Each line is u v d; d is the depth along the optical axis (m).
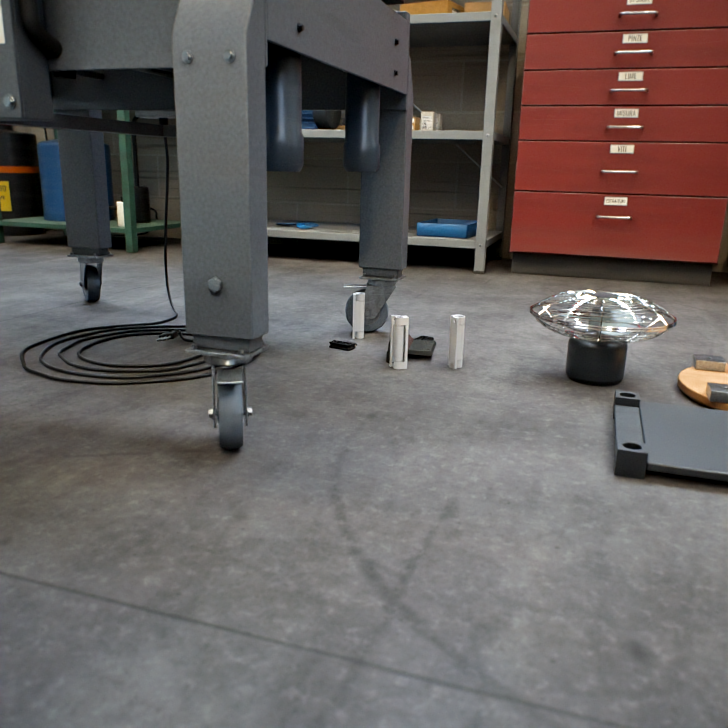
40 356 1.331
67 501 0.784
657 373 1.346
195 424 1.024
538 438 1.003
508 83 2.832
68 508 0.768
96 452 0.917
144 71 1.485
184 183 0.873
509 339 1.587
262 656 0.545
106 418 1.039
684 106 2.261
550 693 0.514
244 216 0.859
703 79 2.225
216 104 0.833
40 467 0.869
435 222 2.893
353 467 0.891
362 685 0.517
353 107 1.317
